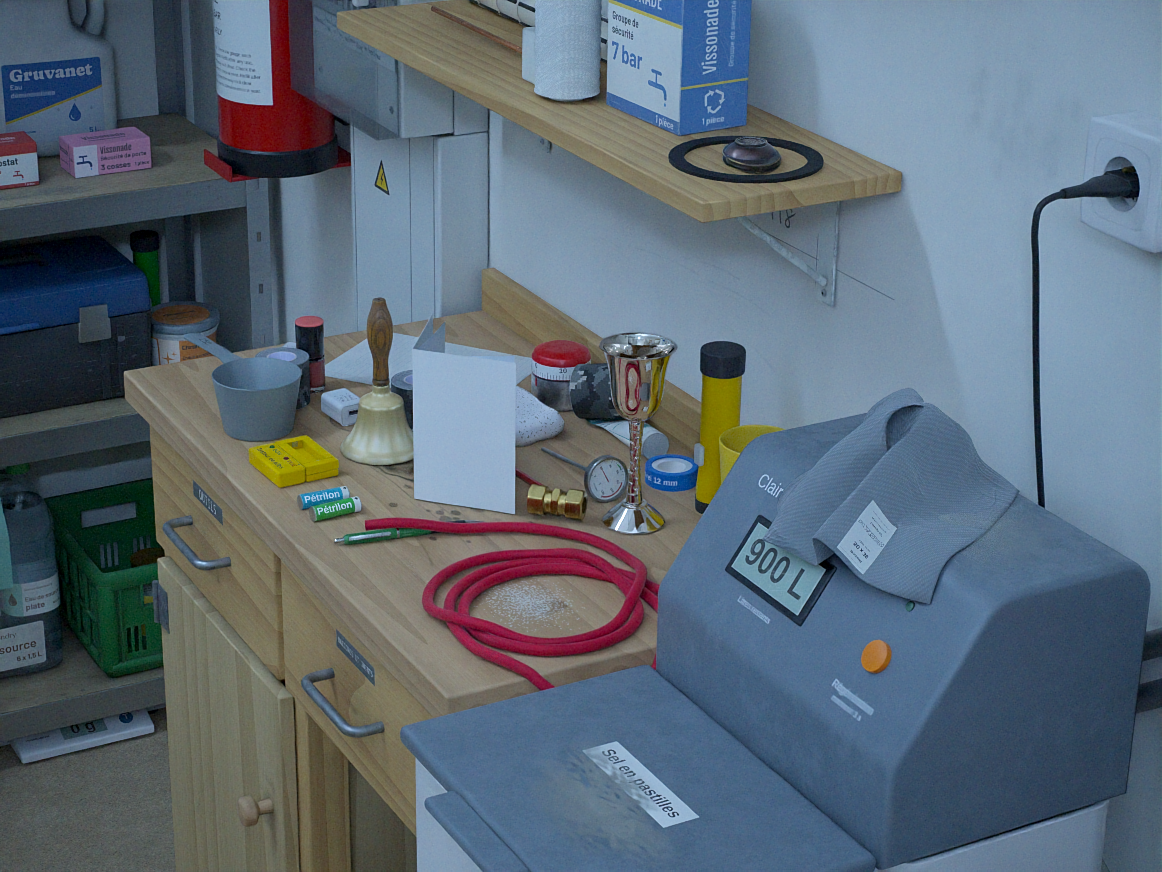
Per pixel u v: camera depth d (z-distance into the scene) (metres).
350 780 2.398
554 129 2.124
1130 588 1.695
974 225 1.939
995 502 1.774
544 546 2.180
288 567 2.205
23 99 3.279
